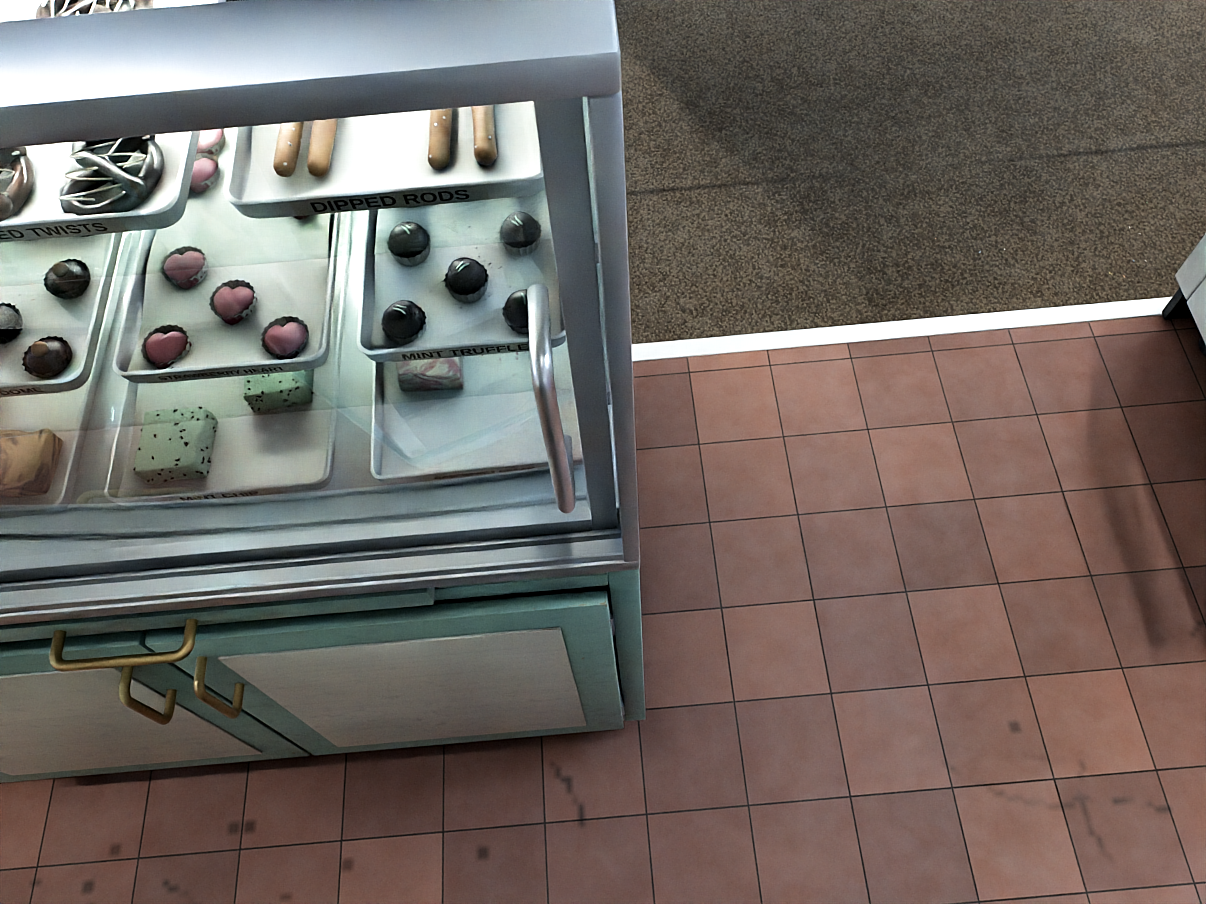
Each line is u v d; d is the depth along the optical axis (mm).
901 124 2095
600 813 1444
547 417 542
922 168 2031
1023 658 1527
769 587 1602
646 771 1470
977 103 2115
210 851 1443
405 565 832
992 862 1388
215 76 374
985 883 1376
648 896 1387
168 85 373
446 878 1410
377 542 823
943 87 2143
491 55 373
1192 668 1508
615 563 826
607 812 1444
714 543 1644
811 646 1551
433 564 832
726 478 1703
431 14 386
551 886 1399
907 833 1412
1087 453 1695
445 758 1493
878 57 2199
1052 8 2252
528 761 1485
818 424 1747
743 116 2128
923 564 1610
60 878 1434
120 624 872
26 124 380
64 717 1103
